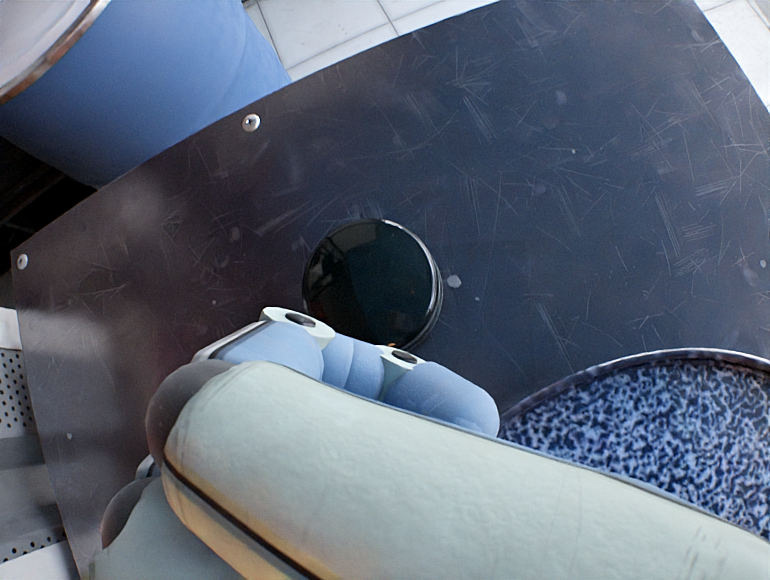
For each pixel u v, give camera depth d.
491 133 0.345
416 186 0.351
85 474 0.376
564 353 0.314
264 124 0.384
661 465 0.168
